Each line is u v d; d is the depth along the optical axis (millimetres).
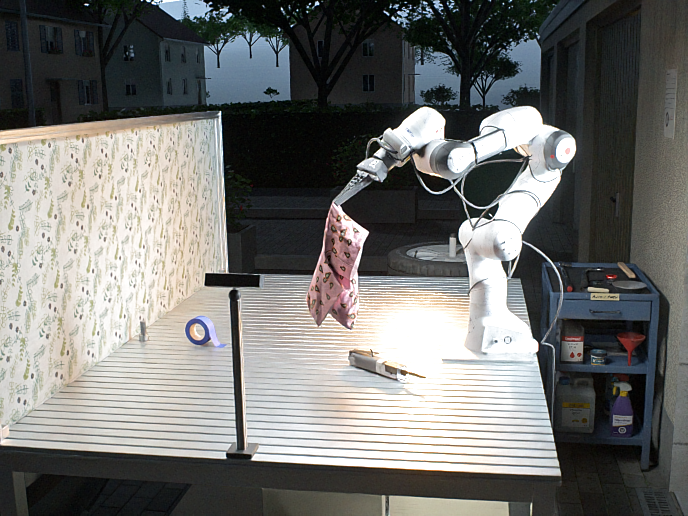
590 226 7230
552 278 3926
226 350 2565
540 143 2388
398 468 1744
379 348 2558
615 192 5890
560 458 3824
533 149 2415
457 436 1897
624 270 3911
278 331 2760
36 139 2045
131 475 1854
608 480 3595
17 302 2023
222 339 2681
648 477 3610
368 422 1988
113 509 3423
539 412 2033
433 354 2490
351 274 2182
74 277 2313
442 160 2166
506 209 2419
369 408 2076
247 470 1806
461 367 2368
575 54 9083
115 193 2571
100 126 2409
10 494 1917
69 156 2274
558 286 3766
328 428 1957
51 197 2180
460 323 2813
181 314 2993
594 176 7136
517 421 1975
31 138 2021
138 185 2745
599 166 6963
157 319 2926
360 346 2582
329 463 1772
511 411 2044
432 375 2307
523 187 2439
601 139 6838
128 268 2676
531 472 1710
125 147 2638
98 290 2463
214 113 3432
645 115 4190
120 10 46193
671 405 3479
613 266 4136
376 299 3158
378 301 3133
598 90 6988
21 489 1942
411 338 2655
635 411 3988
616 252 5933
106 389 2240
